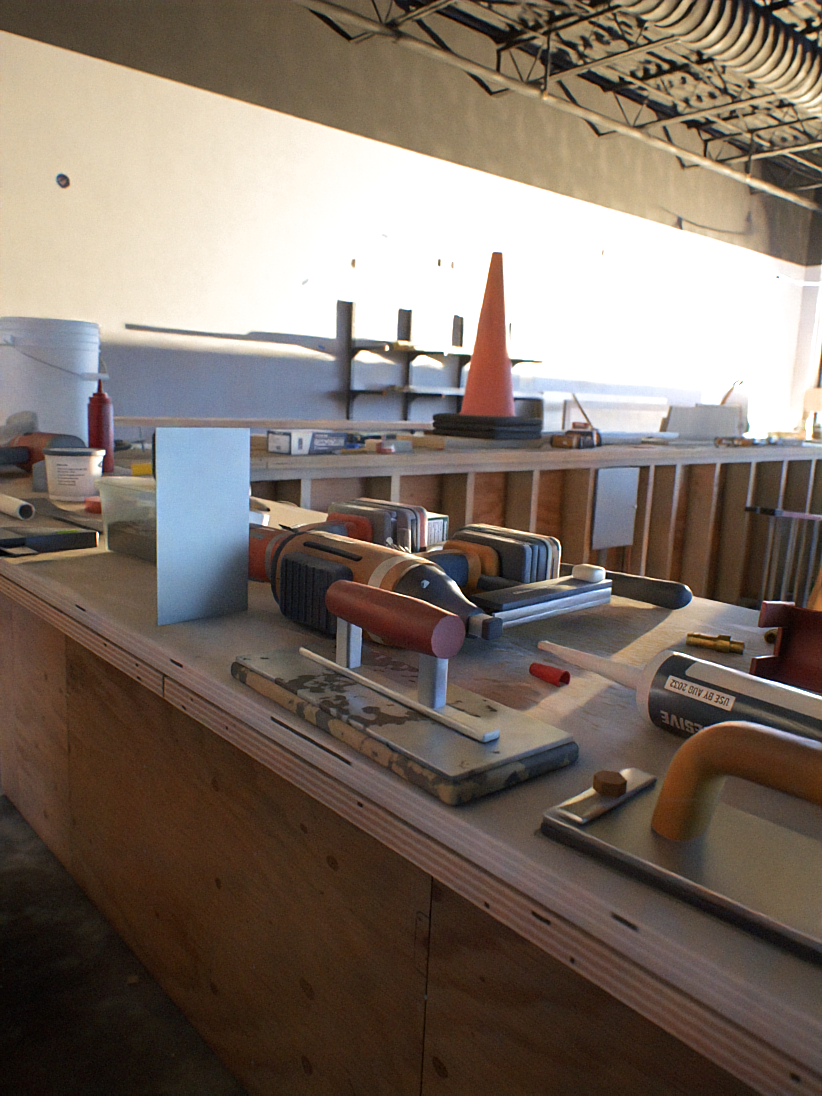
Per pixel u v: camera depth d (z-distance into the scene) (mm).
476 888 403
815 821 426
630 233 9992
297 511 1437
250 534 891
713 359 11640
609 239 9754
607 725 541
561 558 3834
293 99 6839
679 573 4568
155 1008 1584
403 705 516
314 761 506
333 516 1011
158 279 6343
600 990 813
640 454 3857
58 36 5634
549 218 9037
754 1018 303
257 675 572
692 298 11065
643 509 4021
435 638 482
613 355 10150
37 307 5816
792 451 4853
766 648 731
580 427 6721
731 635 767
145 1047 1490
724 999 311
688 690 505
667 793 380
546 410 9288
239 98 6536
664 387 10967
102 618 743
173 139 6250
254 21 6517
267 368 7074
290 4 6690
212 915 1434
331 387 7531
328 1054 1191
